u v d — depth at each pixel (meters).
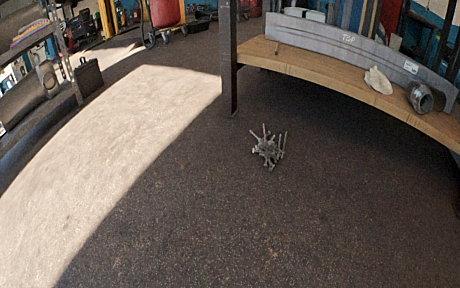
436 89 0.349
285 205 0.417
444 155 0.492
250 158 0.531
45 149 0.582
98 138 0.621
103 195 0.429
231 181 0.473
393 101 0.386
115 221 0.378
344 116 0.697
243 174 0.489
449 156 0.483
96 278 0.274
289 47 0.679
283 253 0.337
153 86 0.939
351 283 0.270
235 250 0.347
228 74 0.596
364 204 0.394
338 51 0.600
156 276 0.302
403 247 0.287
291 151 0.548
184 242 0.357
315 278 0.293
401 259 0.269
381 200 0.393
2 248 0.217
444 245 0.240
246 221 0.393
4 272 0.177
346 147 0.556
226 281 0.304
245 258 0.335
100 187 0.448
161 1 1.511
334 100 0.799
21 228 0.292
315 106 0.748
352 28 0.837
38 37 0.486
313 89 0.875
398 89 0.468
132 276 0.294
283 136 0.600
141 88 0.936
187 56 1.317
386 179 0.443
